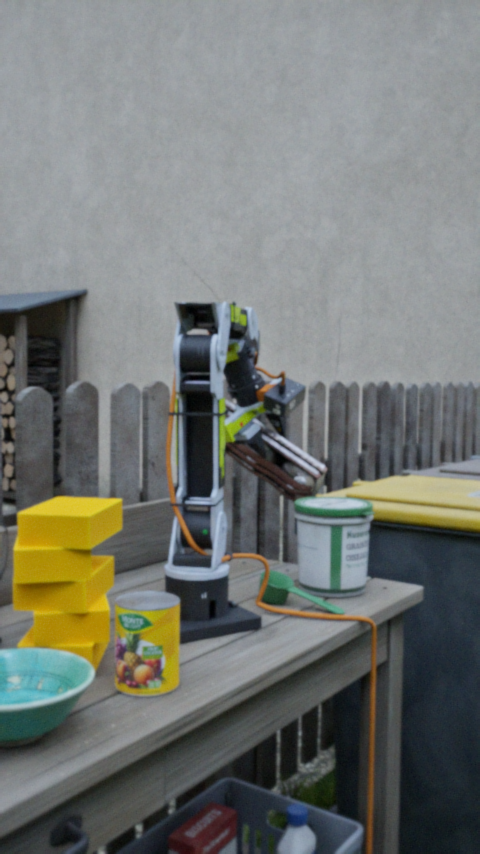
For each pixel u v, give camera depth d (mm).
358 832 1379
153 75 6584
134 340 6841
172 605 937
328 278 5738
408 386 2800
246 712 1033
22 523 969
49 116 7314
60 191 7277
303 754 2316
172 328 6593
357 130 5554
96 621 985
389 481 1944
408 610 1667
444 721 1645
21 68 7501
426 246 5305
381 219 5481
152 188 6647
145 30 6611
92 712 882
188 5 6345
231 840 1405
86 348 7178
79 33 7047
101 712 882
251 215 6093
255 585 1415
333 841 1429
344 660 1249
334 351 5737
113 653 1065
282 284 5962
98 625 986
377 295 5524
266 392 1389
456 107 5146
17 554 952
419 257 5337
